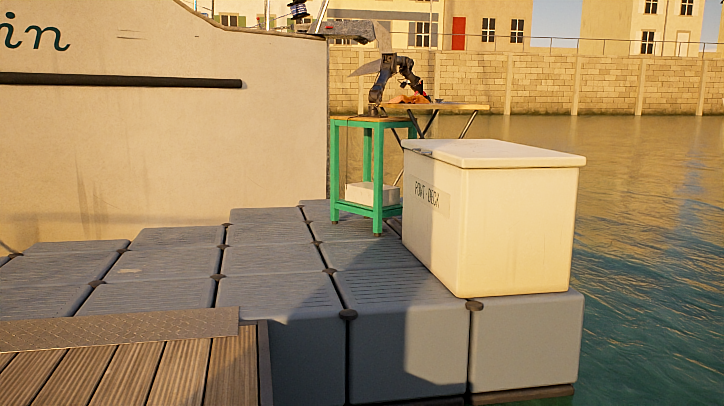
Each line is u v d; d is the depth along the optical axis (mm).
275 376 2044
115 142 3329
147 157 3492
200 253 2767
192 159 3731
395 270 2529
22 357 1670
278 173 4349
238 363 1648
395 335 2109
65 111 3098
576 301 2241
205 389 1576
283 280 2379
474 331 2181
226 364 1642
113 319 1947
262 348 1747
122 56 3248
